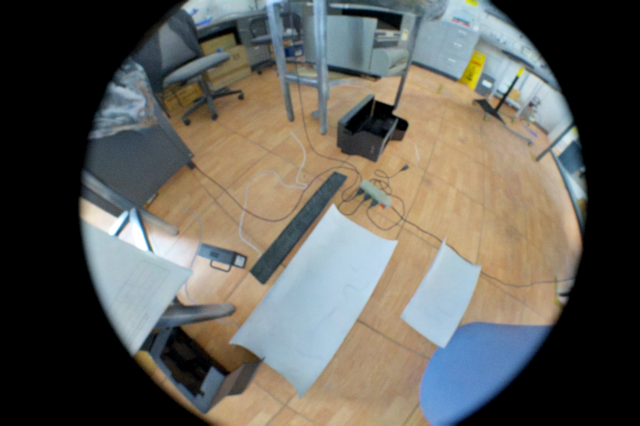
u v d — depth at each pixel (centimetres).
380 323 45.0
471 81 180.0
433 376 30.4
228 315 40.9
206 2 90.7
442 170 80.9
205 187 71.2
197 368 27.1
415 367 36.3
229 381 23.2
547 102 122.1
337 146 85.4
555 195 78.0
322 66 56.9
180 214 62.7
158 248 53.0
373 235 61.0
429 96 137.1
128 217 33.9
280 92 126.2
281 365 36.9
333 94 123.2
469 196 72.3
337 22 46.1
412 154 86.2
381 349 40.5
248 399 28.9
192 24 67.7
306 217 64.2
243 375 28.9
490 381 15.3
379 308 47.6
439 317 44.6
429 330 42.7
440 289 50.0
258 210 65.5
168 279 14.8
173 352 25.6
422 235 61.3
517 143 111.9
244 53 133.1
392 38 55.5
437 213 66.7
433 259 56.1
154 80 68.4
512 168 88.6
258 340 40.4
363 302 44.5
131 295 9.9
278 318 44.9
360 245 58.9
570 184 57.1
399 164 81.4
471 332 34.5
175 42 65.2
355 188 72.5
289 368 36.6
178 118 114.2
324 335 42.5
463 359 26.8
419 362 37.1
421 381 33.2
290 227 61.8
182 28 62.3
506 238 59.6
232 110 111.8
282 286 48.5
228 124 100.5
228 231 60.0
